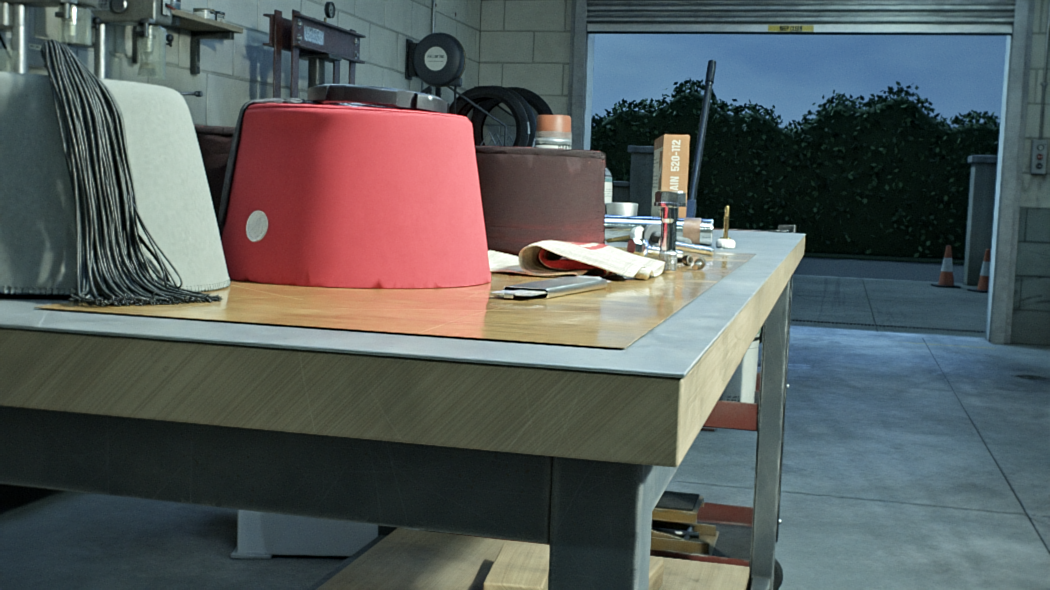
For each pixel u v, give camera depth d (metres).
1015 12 7.830
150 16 3.974
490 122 8.838
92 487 0.595
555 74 8.692
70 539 3.067
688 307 0.738
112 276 0.643
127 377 0.534
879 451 4.484
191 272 0.700
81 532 3.129
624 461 0.481
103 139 0.652
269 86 5.633
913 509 3.664
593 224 1.161
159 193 0.686
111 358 0.535
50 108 0.656
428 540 2.290
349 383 0.508
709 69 5.343
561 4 8.640
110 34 4.395
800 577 2.974
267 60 5.599
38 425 0.600
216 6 5.118
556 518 0.532
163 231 0.685
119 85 0.678
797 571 3.021
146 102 0.687
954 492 3.896
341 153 0.773
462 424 0.497
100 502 3.417
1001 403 5.650
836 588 2.901
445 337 0.554
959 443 4.685
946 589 2.923
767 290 1.048
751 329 0.867
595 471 0.526
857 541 3.303
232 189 0.823
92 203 0.642
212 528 3.206
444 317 0.623
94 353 0.537
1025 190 7.971
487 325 0.595
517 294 0.728
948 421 5.142
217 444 0.576
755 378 2.601
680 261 1.130
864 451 4.474
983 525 3.512
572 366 0.482
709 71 5.335
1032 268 7.998
